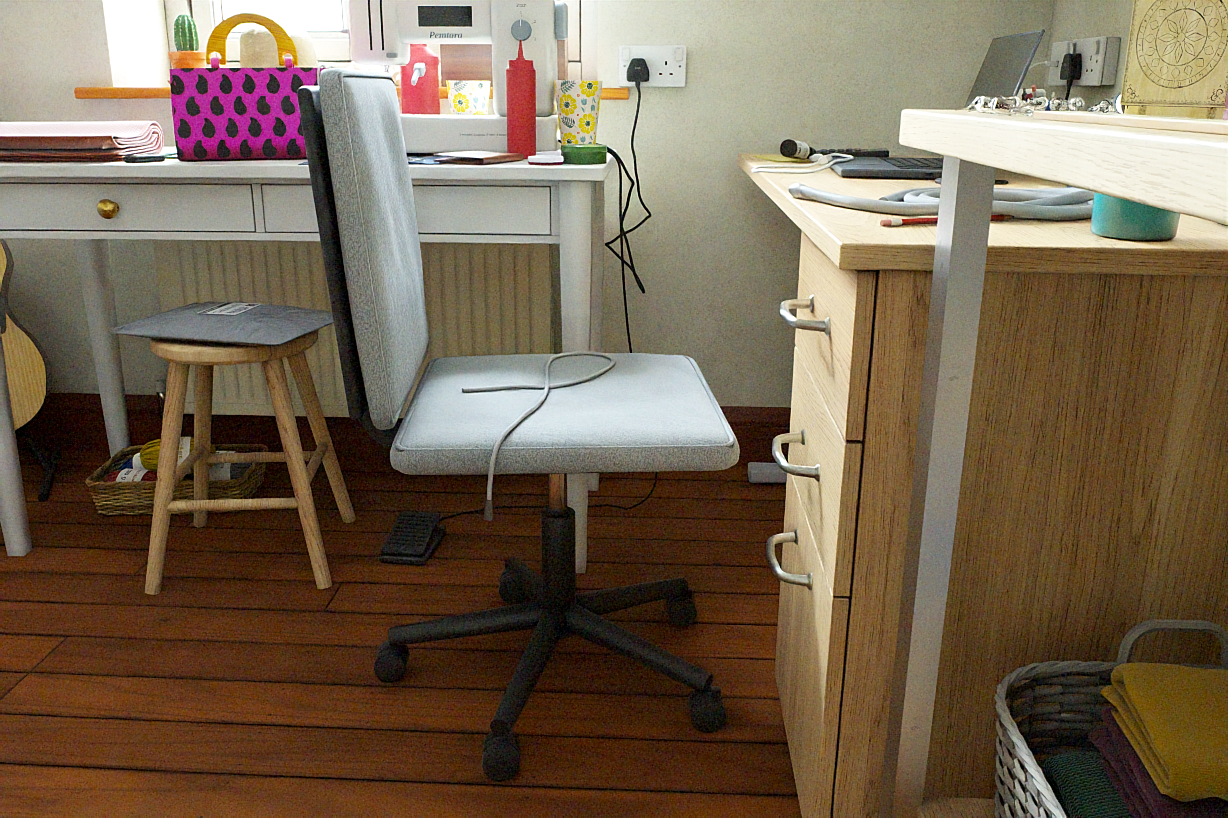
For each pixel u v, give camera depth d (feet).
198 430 6.721
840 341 3.480
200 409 6.648
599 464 4.202
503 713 4.513
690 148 7.589
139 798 4.358
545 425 4.367
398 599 6.082
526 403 4.643
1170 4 1.903
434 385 4.909
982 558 3.457
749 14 7.295
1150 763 2.699
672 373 5.061
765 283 7.857
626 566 6.519
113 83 7.663
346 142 3.843
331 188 4.027
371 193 4.023
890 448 3.359
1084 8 6.637
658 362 5.274
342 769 4.562
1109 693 2.999
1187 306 3.174
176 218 5.903
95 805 4.311
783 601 4.849
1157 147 1.409
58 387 8.400
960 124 2.351
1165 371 3.238
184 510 6.076
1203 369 3.230
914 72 7.353
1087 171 1.643
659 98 7.496
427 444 4.203
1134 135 1.483
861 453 3.375
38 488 7.710
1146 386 3.255
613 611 5.453
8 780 4.458
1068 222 3.678
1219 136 1.360
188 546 6.760
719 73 7.423
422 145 6.340
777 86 7.430
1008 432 3.323
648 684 5.231
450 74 7.641
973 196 2.776
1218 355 3.214
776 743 4.776
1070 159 1.712
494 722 4.493
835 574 3.507
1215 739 2.680
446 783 4.494
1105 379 3.255
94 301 7.474
